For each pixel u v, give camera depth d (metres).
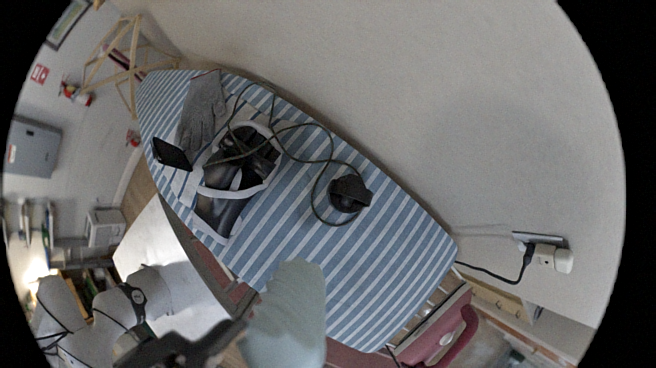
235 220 0.322
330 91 0.289
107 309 0.145
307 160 0.354
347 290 0.345
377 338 0.340
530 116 0.064
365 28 0.127
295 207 0.351
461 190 0.248
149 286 0.304
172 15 0.218
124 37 0.349
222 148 0.276
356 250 0.348
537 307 0.299
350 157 0.355
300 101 0.404
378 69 0.175
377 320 0.342
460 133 0.163
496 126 0.110
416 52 0.118
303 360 0.084
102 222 0.865
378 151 0.373
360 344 0.339
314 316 0.120
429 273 0.346
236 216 0.317
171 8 0.182
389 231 0.350
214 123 0.352
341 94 0.277
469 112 0.129
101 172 0.824
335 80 0.251
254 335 0.090
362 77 0.207
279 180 0.353
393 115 0.236
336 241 0.349
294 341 0.089
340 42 0.167
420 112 0.190
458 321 0.276
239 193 0.301
